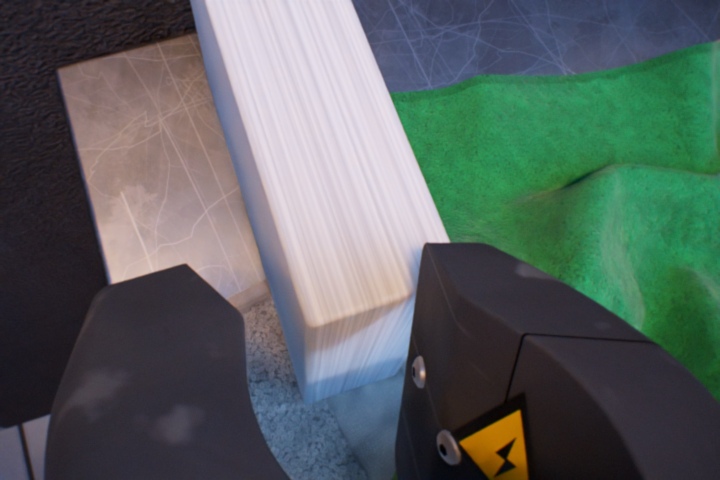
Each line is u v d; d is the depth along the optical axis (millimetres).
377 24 338
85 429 83
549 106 320
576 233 261
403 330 192
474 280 121
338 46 183
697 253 297
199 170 306
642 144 315
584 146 313
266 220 188
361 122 174
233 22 184
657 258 296
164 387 91
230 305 110
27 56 314
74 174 428
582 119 318
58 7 293
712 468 80
